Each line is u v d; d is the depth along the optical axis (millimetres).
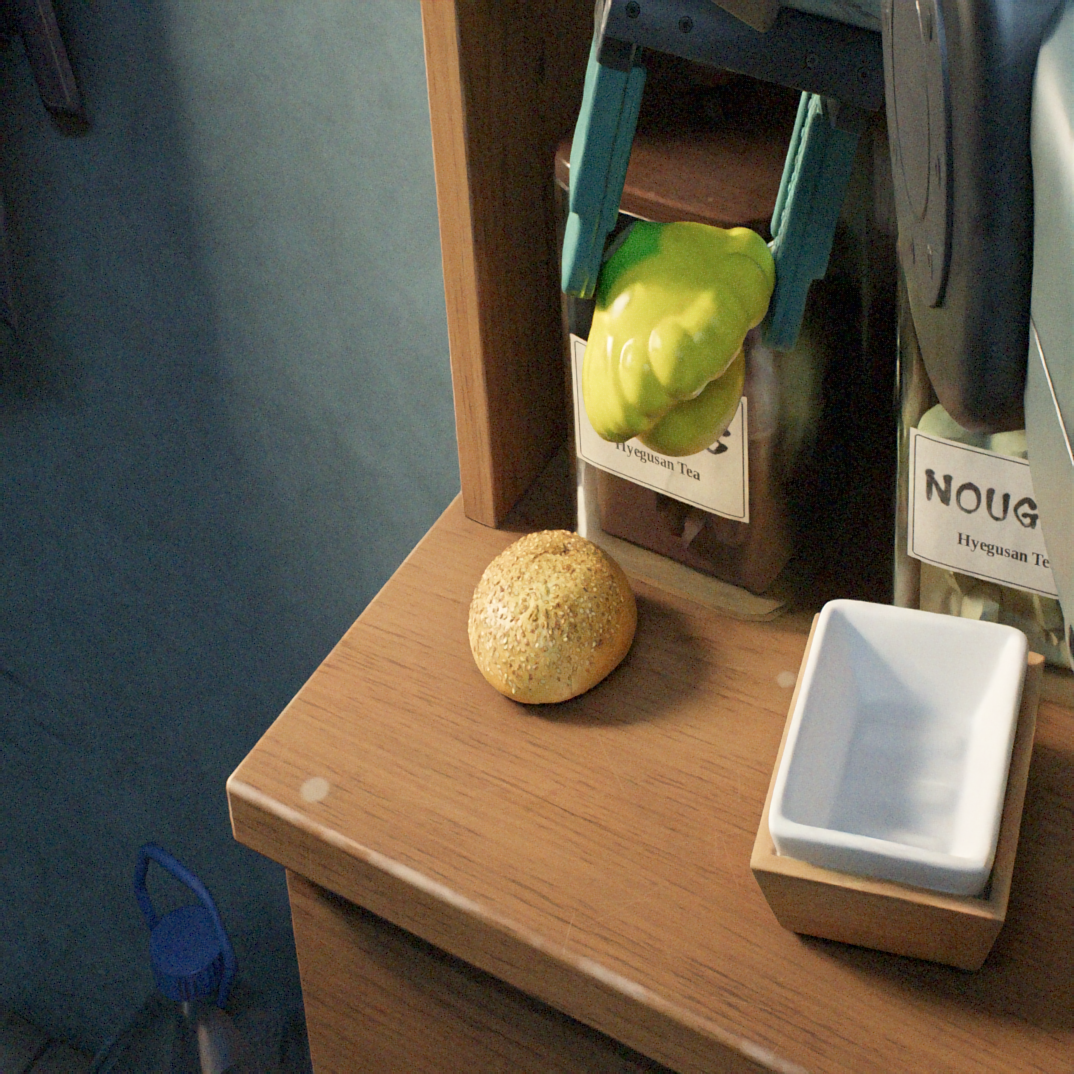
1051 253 368
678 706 1002
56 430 1656
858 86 762
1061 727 978
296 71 1375
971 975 891
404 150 1354
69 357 1612
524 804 969
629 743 989
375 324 1429
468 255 1025
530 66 1031
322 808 976
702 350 785
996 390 405
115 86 1468
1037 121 371
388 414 1457
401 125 1347
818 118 780
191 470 1590
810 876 876
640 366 791
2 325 1639
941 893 867
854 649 957
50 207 1555
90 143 1505
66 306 1590
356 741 1001
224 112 1424
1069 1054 862
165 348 1550
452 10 971
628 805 964
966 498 956
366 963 1016
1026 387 398
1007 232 384
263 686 1649
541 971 924
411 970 1000
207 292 1503
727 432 989
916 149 424
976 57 380
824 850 874
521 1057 982
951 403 424
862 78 760
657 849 946
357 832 965
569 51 1058
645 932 917
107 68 1465
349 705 1017
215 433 1559
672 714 999
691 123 991
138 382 1582
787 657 1018
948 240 407
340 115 1370
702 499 1012
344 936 1016
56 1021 2018
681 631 1035
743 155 972
